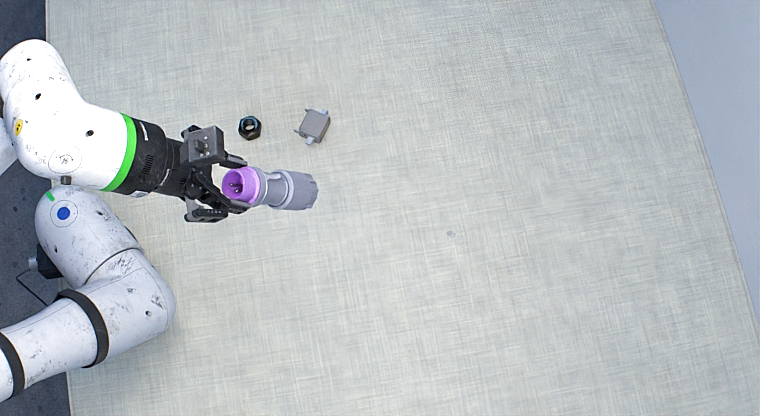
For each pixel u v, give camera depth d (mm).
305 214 1834
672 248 1811
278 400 1705
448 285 1784
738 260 1802
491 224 1828
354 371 1725
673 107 1921
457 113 1912
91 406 1696
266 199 1384
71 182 1165
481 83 1937
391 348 1741
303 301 1772
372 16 1993
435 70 1947
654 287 1783
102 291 1481
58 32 1982
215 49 1964
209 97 1924
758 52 1580
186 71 1945
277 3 2005
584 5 2008
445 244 1813
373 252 1807
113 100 1922
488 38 1975
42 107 1114
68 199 1575
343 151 1881
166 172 1238
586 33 1982
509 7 2004
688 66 1899
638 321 1759
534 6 2005
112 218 1598
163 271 1791
